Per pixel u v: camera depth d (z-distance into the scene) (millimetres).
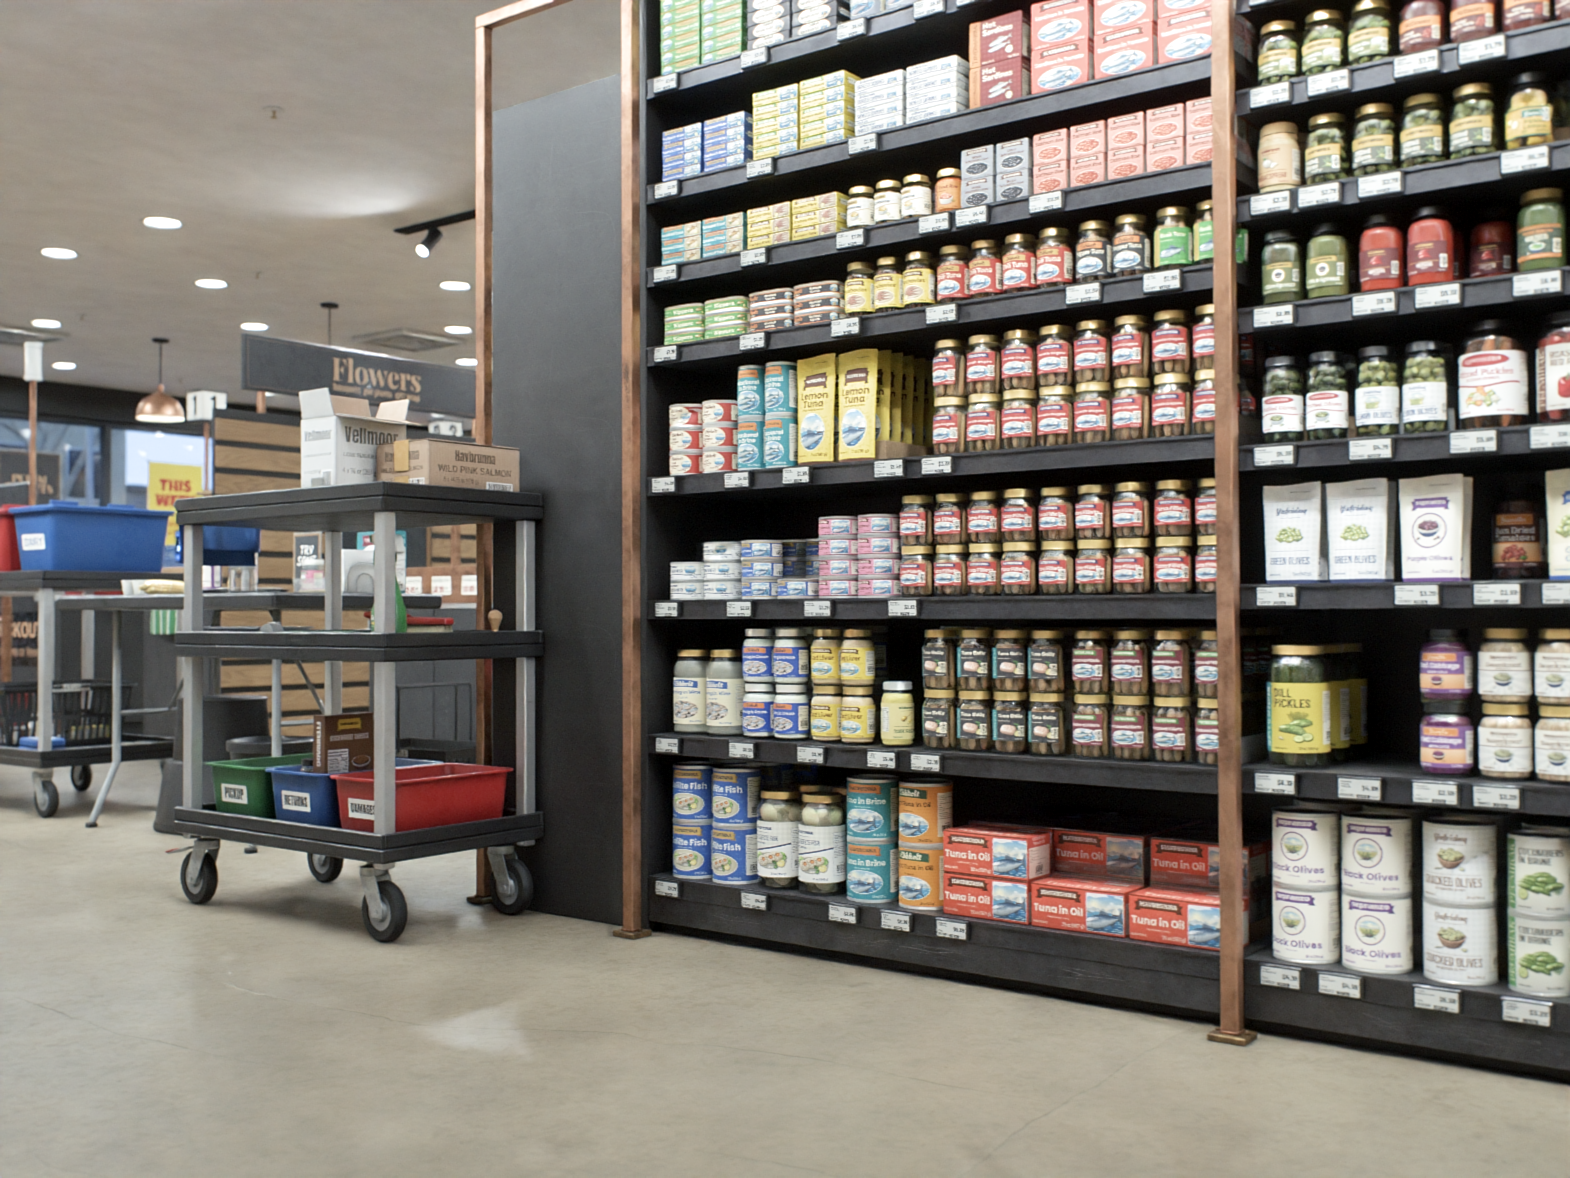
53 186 7396
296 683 7185
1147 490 2595
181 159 6966
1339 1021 2339
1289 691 2412
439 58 5714
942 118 2803
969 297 2819
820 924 2945
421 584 6042
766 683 3134
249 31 5442
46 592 5062
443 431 12141
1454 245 2346
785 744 3001
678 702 3212
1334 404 2381
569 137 3413
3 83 5963
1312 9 2459
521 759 3412
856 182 3112
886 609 2864
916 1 2828
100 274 9306
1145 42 2577
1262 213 2422
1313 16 2409
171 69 5818
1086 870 2735
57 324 10932
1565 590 2147
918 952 2807
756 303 3087
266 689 7067
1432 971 2285
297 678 7190
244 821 3369
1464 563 2312
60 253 8791
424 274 9340
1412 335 2507
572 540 3390
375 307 10337
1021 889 2699
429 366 7851
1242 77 2509
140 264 9045
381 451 3314
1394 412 2337
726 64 3123
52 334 11156
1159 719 2546
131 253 8770
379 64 5773
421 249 8072
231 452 6931
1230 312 2399
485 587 3577
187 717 3540
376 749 3111
